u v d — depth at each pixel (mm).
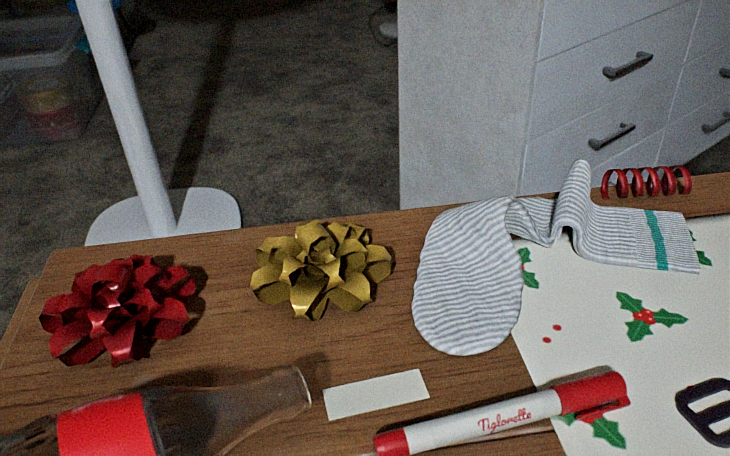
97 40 1342
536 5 1082
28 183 1969
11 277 1589
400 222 421
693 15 1459
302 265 342
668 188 438
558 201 377
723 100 1826
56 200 1881
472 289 356
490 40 1199
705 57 1609
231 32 3080
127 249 409
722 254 379
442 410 296
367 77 2546
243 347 334
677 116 1669
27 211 1837
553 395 284
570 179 383
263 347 333
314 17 3217
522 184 1321
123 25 3241
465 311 341
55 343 315
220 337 341
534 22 1101
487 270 367
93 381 319
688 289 355
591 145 1414
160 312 329
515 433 285
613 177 1591
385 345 331
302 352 329
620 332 330
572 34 1182
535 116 1232
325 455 279
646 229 393
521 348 325
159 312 329
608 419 287
